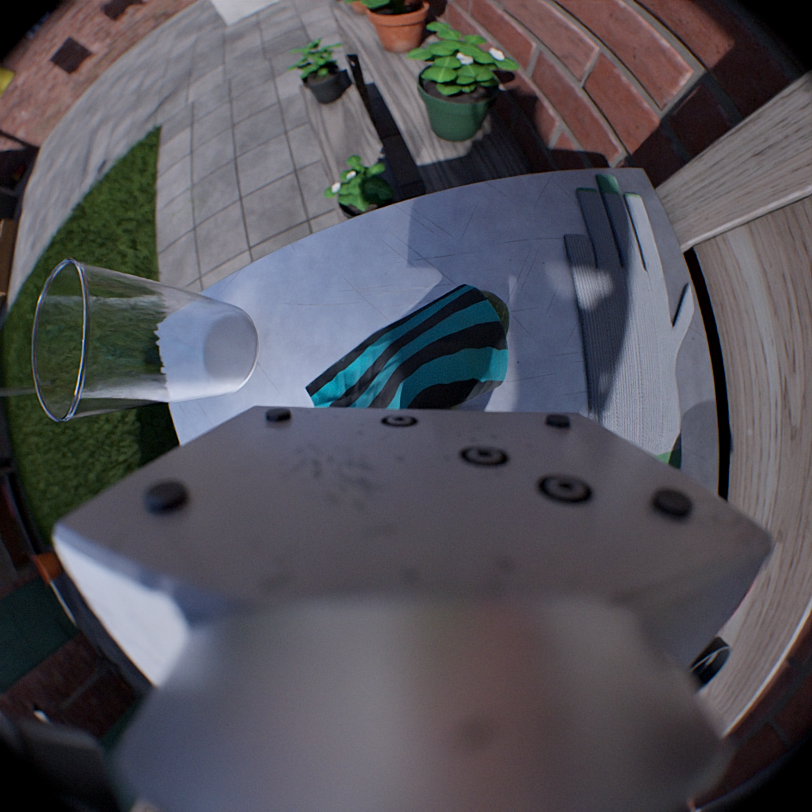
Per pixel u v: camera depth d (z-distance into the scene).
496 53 0.216
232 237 1.077
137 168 1.073
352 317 0.201
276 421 0.065
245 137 1.018
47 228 1.194
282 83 0.965
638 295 0.176
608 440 0.055
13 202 1.170
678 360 0.182
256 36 0.908
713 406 0.182
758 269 0.107
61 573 1.612
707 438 0.185
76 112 1.048
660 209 0.169
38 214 1.199
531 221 0.183
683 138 0.128
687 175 0.125
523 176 0.179
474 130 0.378
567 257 0.184
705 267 0.162
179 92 0.993
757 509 0.142
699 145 0.116
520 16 0.172
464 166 0.417
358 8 0.342
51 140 1.111
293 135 1.003
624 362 0.183
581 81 0.192
